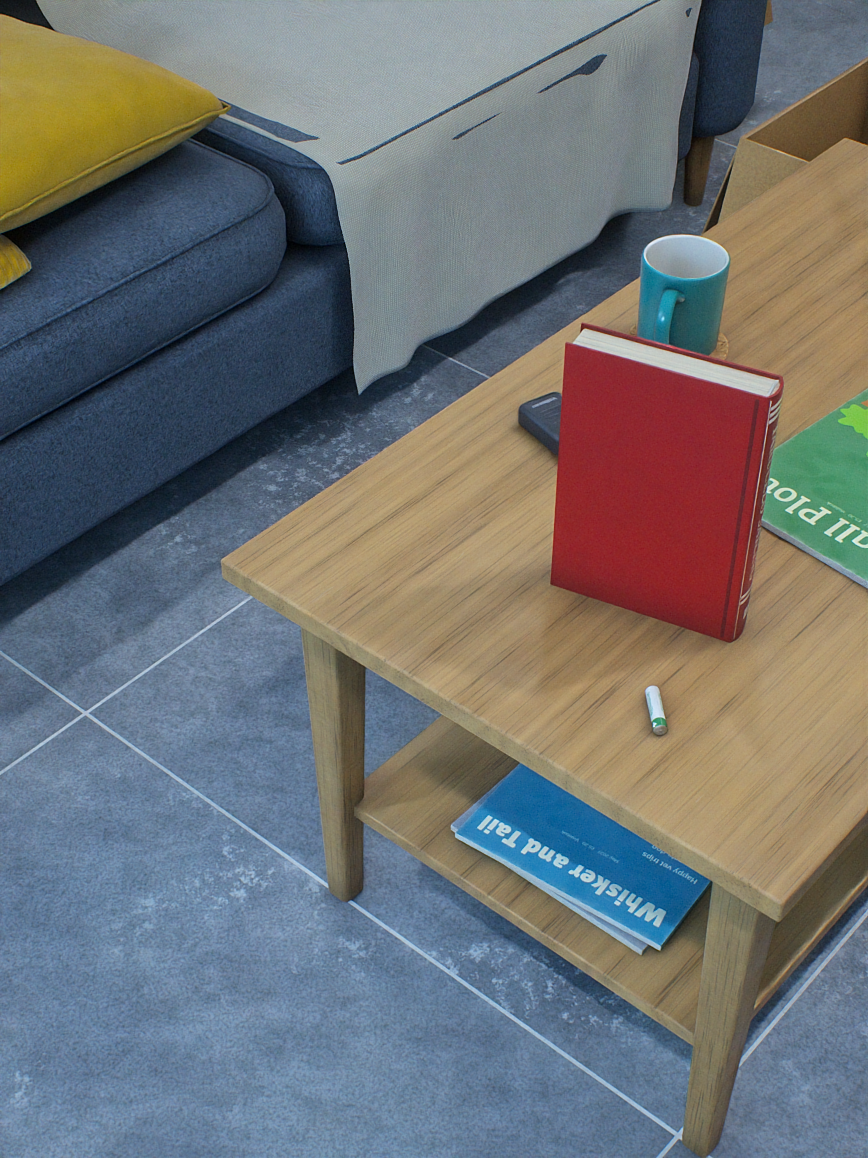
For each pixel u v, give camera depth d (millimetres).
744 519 1309
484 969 1699
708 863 1227
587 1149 1554
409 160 2105
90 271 1845
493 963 1704
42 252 1859
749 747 1305
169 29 2269
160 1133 1564
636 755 1298
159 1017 1656
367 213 2079
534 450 1579
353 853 1715
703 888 1580
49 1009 1662
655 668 1368
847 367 1681
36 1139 1559
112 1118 1575
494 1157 1548
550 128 2313
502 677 1360
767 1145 1558
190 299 1925
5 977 1689
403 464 1563
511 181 2303
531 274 2427
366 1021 1654
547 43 2276
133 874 1785
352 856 1716
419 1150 1553
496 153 2245
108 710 1960
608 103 2377
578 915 1574
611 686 1353
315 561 1462
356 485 1540
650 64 2412
